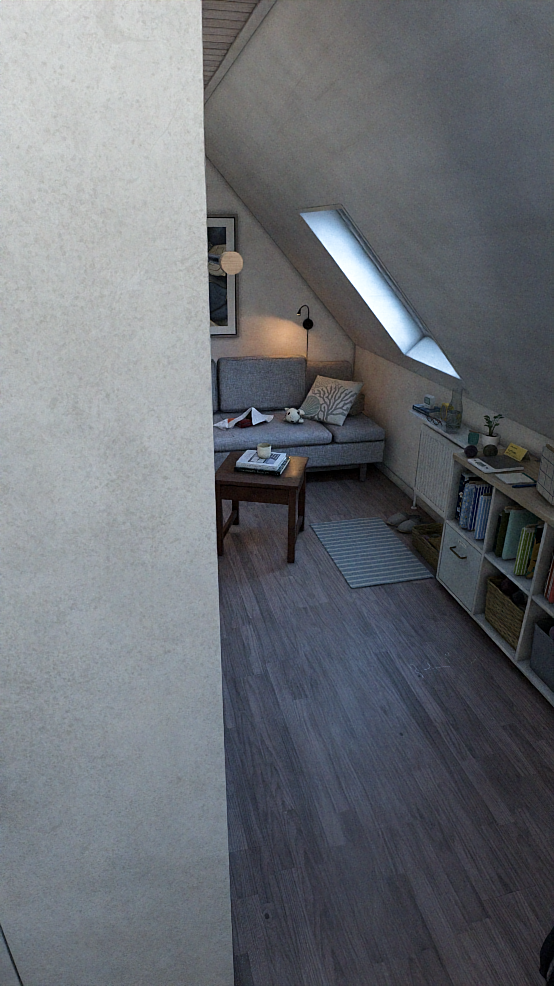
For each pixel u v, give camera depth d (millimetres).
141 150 582
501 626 2765
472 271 2179
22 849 919
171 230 619
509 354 2486
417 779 2108
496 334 2441
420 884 1752
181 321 659
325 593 3215
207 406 705
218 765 944
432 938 1607
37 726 830
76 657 800
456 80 1423
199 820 986
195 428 712
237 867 1800
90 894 999
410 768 2153
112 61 546
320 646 2801
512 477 2671
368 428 4493
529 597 2484
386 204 2359
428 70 1481
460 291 2413
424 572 3408
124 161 583
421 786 2080
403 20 1406
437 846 1867
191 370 683
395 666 2673
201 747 920
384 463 4818
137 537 751
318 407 4631
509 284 2016
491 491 2922
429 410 3723
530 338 2199
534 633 2512
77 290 620
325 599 3162
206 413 708
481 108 1428
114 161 581
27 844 917
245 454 3589
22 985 1071
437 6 1274
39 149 561
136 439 700
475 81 1369
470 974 1519
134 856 985
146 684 846
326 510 4174
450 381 3562
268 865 1807
